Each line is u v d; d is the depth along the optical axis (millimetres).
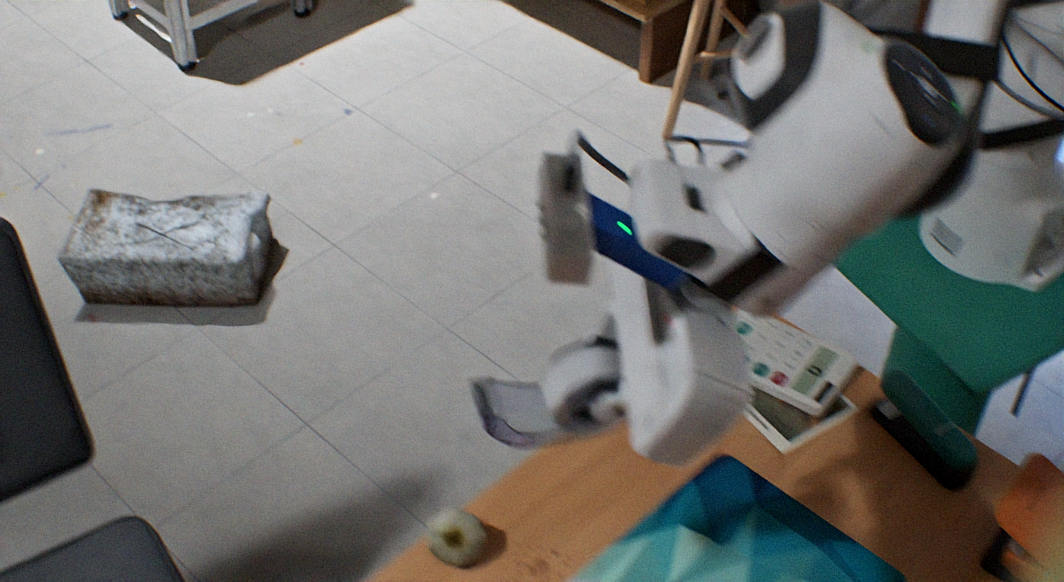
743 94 790
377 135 2801
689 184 787
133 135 2810
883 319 2388
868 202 728
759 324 1296
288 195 2651
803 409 1226
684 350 788
